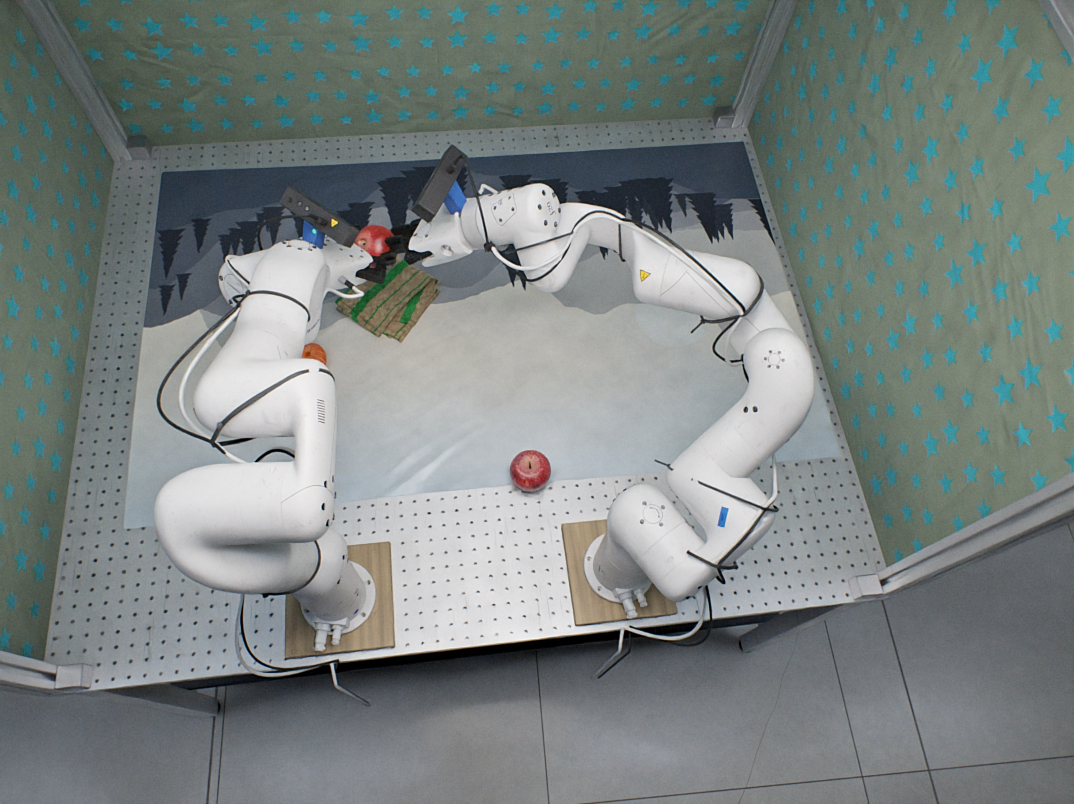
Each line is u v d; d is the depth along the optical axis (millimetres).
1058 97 937
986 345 1101
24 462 1269
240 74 1607
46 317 1379
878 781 1965
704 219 1739
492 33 1590
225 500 769
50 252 1412
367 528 1399
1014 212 1025
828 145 1492
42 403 1340
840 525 1451
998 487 1102
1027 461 1041
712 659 2073
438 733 1962
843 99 1424
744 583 1390
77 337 1487
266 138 1771
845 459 1511
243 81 1624
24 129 1359
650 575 1095
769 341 1005
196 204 1687
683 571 1060
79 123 1574
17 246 1304
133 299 1578
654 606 1348
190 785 1884
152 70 1574
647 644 2081
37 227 1374
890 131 1287
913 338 1273
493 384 1535
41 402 1337
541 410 1516
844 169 1442
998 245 1060
